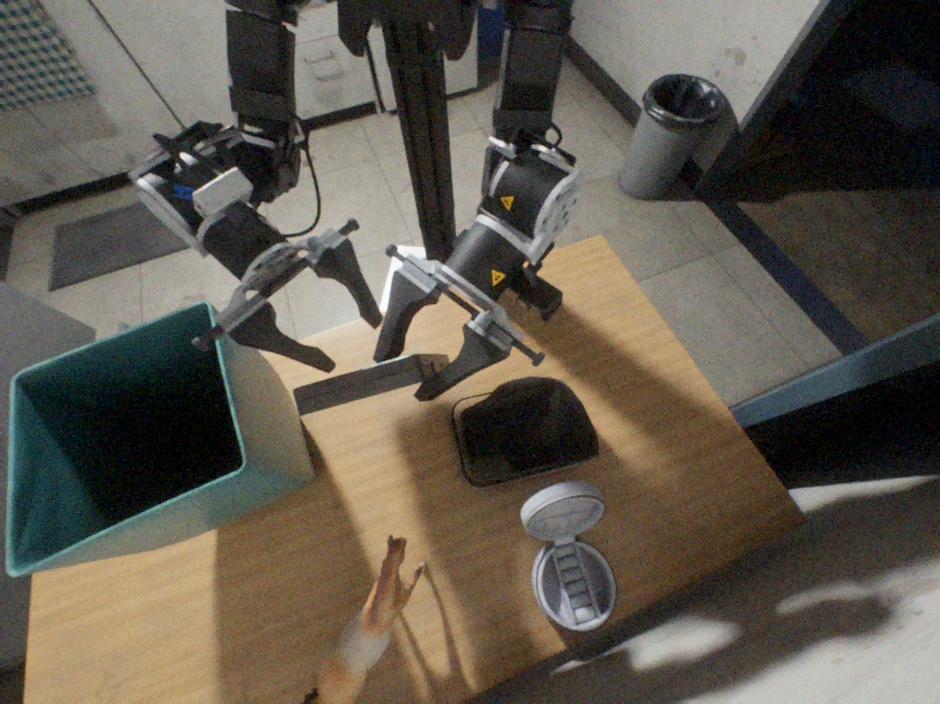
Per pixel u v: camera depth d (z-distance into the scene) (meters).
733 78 1.437
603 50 2.006
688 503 0.559
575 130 2.007
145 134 1.722
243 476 0.336
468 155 1.942
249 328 0.308
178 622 0.509
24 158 1.621
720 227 1.701
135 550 0.384
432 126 0.540
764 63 1.320
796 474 0.907
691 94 1.543
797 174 1.834
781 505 0.554
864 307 1.507
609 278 0.734
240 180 0.257
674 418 0.614
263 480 0.377
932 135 1.937
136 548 0.379
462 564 0.532
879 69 2.189
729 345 1.450
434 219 0.699
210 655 0.493
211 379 0.501
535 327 0.692
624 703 0.360
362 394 0.273
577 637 0.493
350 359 0.673
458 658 0.486
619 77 1.970
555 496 0.452
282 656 0.491
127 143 1.724
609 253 0.760
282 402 0.504
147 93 1.600
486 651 0.489
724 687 0.321
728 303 1.530
